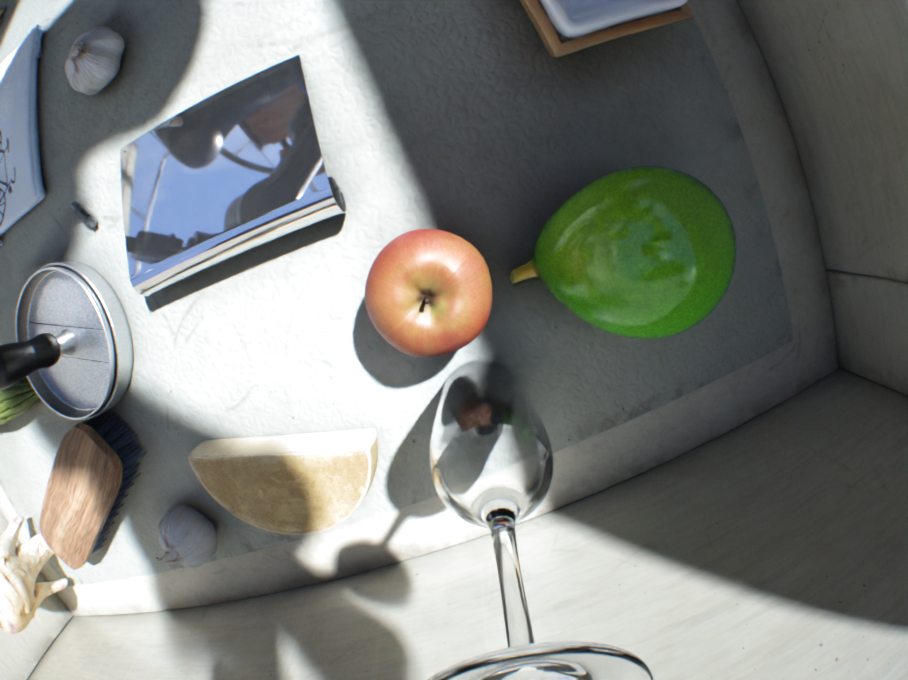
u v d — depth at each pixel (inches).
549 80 9.63
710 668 5.75
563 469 11.92
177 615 12.65
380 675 8.38
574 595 8.93
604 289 7.60
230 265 10.33
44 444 11.31
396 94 9.60
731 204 10.40
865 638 4.33
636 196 7.07
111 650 10.77
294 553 12.35
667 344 11.18
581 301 8.25
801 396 11.59
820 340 11.41
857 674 3.80
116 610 13.19
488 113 9.78
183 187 9.20
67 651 10.57
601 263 7.44
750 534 8.17
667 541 9.25
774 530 7.89
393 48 9.33
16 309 10.22
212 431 11.31
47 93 8.73
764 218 10.50
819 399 10.98
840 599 5.42
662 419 11.71
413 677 8.10
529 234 10.45
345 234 10.29
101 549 12.33
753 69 9.59
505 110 9.77
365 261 10.45
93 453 9.73
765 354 11.37
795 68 8.60
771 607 6.24
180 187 9.21
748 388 11.63
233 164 9.14
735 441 11.39
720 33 9.36
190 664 9.84
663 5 7.49
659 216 6.81
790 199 10.43
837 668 4.21
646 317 7.51
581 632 7.85
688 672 5.90
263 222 9.07
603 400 11.45
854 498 7.26
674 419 11.73
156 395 11.02
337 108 9.61
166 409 11.13
